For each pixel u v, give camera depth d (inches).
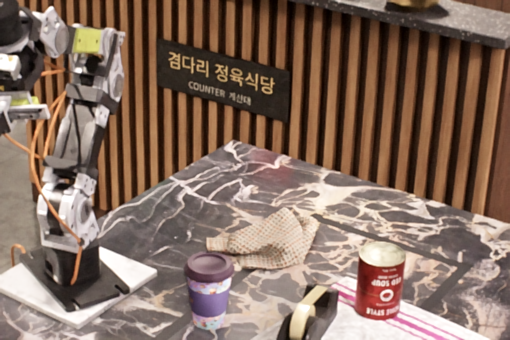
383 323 68.65
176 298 71.08
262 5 117.33
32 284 70.99
